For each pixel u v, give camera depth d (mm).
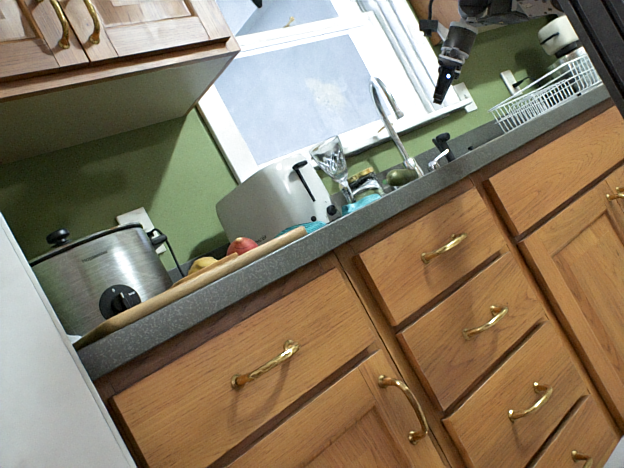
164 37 1271
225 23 1405
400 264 1047
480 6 1205
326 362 897
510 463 1041
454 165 1177
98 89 1221
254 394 816
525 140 1347
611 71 756
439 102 1294
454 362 1044
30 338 636
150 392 740
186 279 913
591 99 1581
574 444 1149
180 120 1630
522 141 1339
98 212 1422
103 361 696
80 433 634
